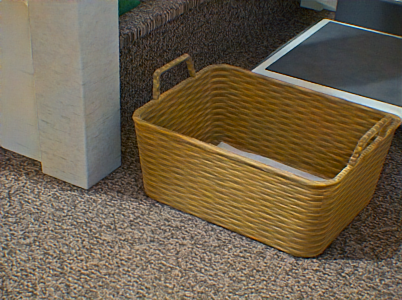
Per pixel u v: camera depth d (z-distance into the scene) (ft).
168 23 4.970
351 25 5.378
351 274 3.842
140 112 4.087
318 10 6.498
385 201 4.344
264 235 3.958
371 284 3.788
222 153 3.798
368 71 4.802
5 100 4.457
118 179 4.435
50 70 4.036
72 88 4.019
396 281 3.812
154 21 4.709
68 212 4.173
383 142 3.998
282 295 3.705
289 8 6.400
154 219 4.147
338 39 5.165
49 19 3.873
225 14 5.546
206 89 4.545
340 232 4.076
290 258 3.925
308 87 4.640
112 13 3.981
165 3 4.863
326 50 5.024
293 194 3.702
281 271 3.843
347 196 3.881
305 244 3.855
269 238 3.950
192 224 4.122
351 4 5.345
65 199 4.266
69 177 4.357
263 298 3.685
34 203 4.229
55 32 3.894
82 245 3.956
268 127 4.557
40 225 4.077
